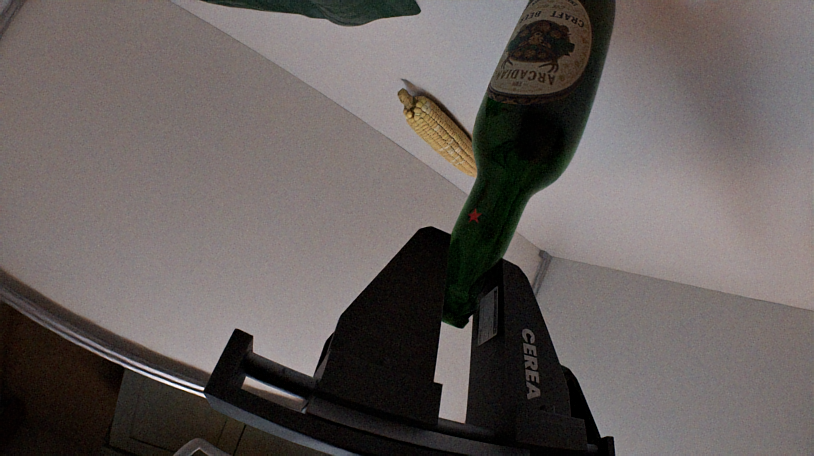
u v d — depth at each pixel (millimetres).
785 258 260
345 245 585
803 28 83
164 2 376
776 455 246
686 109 204
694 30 142
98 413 861
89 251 369
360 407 79
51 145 318
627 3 157
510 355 115
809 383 254
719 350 421
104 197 376
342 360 83
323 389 75
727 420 350
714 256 375
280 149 511
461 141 429
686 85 184
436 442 83
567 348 693
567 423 96
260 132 492
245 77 467
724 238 321
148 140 404
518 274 148
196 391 451
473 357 134
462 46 283
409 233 647
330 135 550
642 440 457
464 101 374
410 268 124
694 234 360
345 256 587
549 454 96
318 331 574
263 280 519
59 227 338
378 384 82
